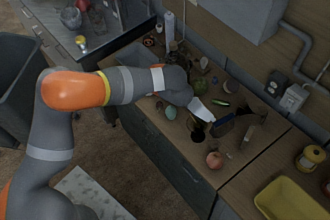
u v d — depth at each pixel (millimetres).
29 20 2374
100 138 2466
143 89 1019
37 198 937
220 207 1467
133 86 999
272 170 1339
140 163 2332
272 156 1374
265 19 1058
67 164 953
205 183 1437
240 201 1273
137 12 1909
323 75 1142
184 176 1691
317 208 1203
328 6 983
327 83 1149
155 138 1725
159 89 1040
